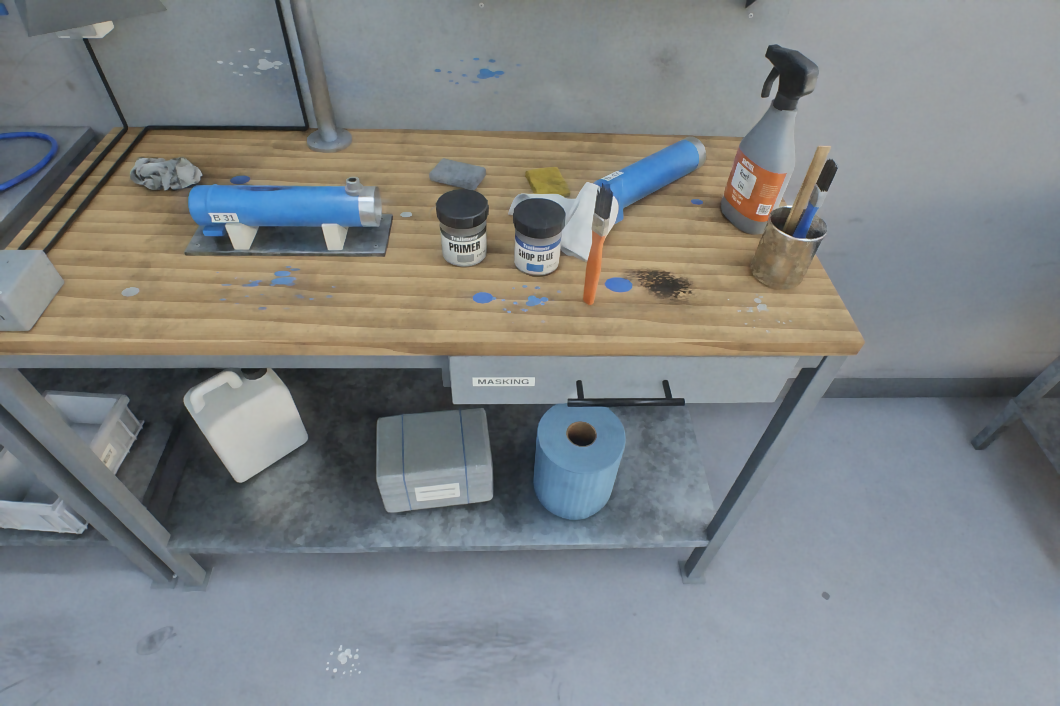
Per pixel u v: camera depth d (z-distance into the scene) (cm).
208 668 130.0
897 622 142.8
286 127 113.4
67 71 106.2
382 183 102.9
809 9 103.3
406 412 153.0
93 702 124.2
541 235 81.8
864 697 131.3
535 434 150.0
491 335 79.3
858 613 144.0
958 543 157.4
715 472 169.8
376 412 152.6
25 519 121.9
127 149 106.0
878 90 114.7
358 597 142.2
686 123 117.5
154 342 76.4
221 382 122.8
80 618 135.6
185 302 81.2
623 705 128.8
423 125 115.9
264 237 90.3
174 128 112.3
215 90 109.0
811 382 89.8
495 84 110.4
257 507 133.4
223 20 100.1
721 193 105.2
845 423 183.5
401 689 129.1
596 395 88.8
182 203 96.8
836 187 131.1
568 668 133.5
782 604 145.0
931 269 150.4
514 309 82.9
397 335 78.6
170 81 107.4
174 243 89.8
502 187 103.5
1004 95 115.9
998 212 137.5
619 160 111.3
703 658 135.9
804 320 83.8
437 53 105.8
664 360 83.4
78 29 94.6
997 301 160.0
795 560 152.8
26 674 127.0
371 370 161.9
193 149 108.3
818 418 184.4
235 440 127.4
